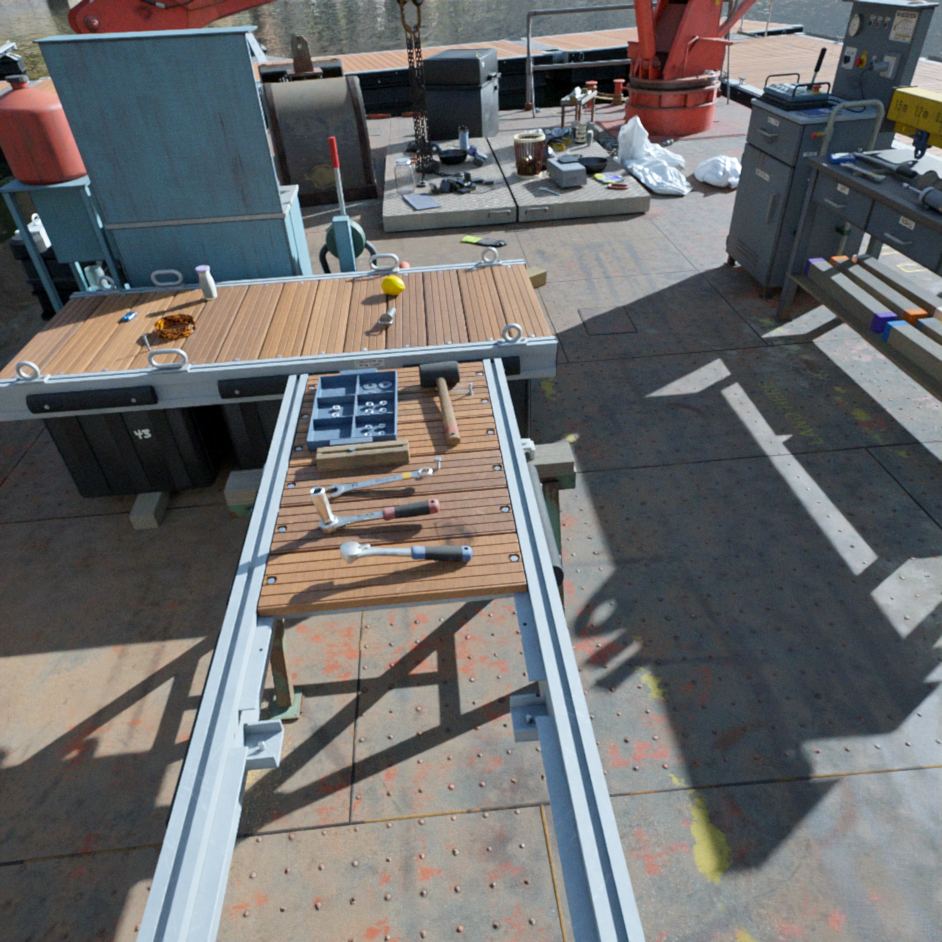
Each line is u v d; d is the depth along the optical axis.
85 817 1.733
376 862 1.609
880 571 2.250
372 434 1.678
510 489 1.486
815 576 2.245
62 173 2.842
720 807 1.671
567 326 3.799
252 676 1.161
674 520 2.492
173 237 2.978
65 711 1.981
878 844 1.592
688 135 7.121
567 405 3.149
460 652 2.072
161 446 2.532
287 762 1.818
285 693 1.919
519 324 2.465
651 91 6.983
